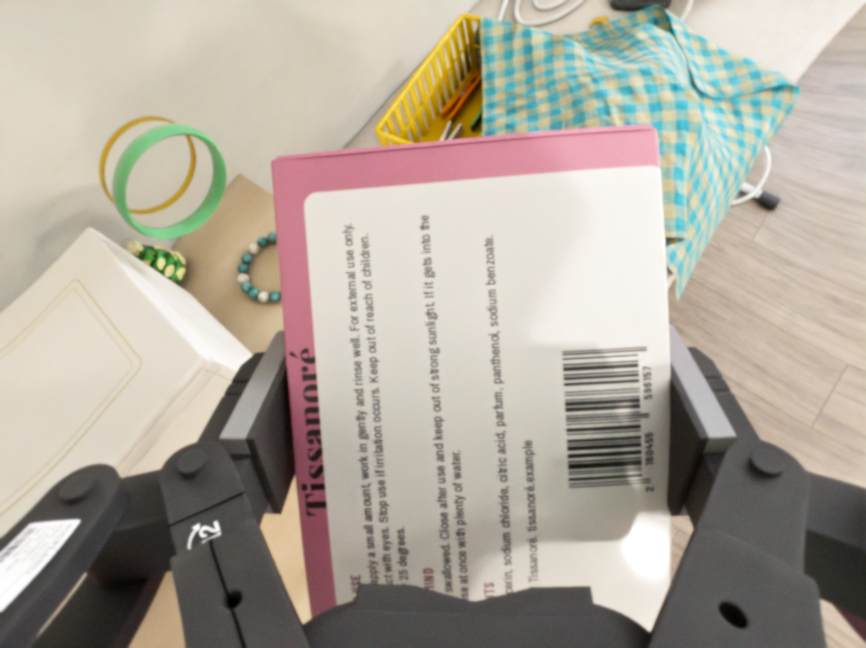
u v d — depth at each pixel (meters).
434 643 0.058
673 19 0.528
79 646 0.078
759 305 1.268
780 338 1.227
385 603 0.064
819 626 0.053
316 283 0.100
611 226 0.095
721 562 0.058
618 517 0.097
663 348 0.095
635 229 0.095
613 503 0.097
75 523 0.073
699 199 0.435
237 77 0.429
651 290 0.095
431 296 0.098
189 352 0.275
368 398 0.100
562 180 0.095
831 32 0.515
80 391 0.281
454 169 0.097
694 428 0.085
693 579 0.056
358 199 0.099
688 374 0.096
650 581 0.098
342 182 0.099
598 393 0.096
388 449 0.101
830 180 1.352
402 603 0.064
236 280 0.435
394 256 0.099
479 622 0.060
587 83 0.427
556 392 0.097
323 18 0.467
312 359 0.101
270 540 0.348
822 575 0.075
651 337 0.095
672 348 0.103
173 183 0.435
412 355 0.099
